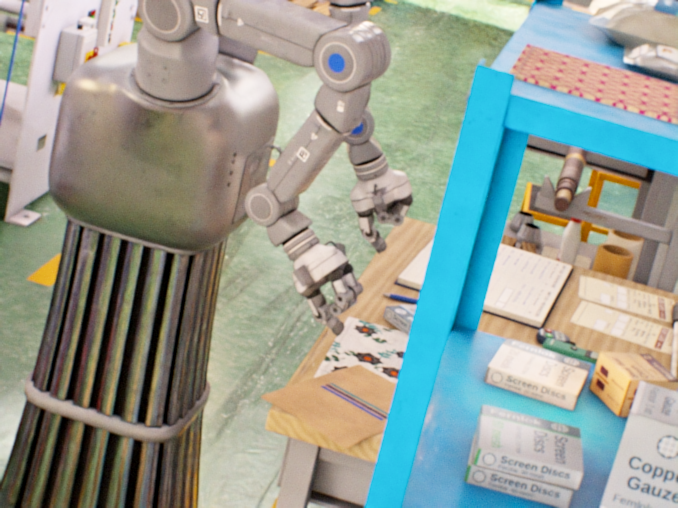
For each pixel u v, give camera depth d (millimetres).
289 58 2550
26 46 7730
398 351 2819
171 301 2884
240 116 2770
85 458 3008
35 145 5535
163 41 2674
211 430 4362
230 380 4690
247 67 2931
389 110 8087
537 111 1574
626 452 1828
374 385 2656
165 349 2913
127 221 2807
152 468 2978
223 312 5158
